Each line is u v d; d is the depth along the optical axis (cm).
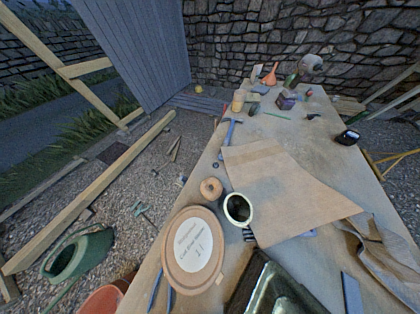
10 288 68.9
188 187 35.5
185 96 238.4
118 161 120.2
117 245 84.1
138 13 133.9
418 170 111.4
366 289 20.8
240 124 55.6
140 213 96.6
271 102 68.3
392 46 137.1
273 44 178.5
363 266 22.8
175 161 133.6
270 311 14.4
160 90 205.1
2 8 68.8
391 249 19.4
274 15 155.5
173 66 216.0
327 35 150.4
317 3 135.3
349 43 147.7
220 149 42.9
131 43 137.4
